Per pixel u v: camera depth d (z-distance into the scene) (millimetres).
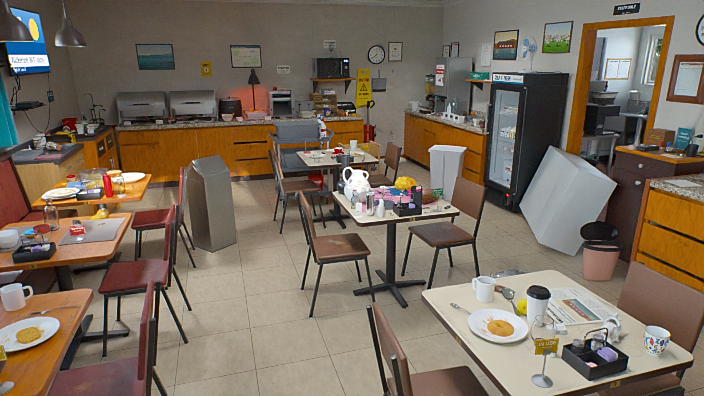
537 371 1567
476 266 3575
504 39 6090
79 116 6424
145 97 6277
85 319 3185
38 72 4859
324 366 2747
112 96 6546
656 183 3290
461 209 3660
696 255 3064
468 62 6717
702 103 3681
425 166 7493
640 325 1829
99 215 3045
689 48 3754
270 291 3628
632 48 7497
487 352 1669
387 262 3547
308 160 4766
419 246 4466
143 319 1726
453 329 1811
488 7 6383
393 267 3551
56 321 1844
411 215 3095
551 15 5227
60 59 5860
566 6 4996
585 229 3840
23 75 4471
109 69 6437
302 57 7160
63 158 4268
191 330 3117
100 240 2706
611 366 1534
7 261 2442
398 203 3183
